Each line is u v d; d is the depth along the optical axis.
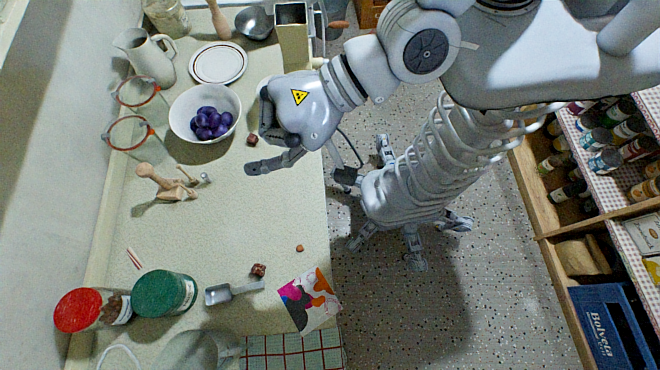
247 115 0.922
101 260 0.730
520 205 1.719
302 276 0.741
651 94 1.054
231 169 0.852
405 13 0.274
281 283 0.736
